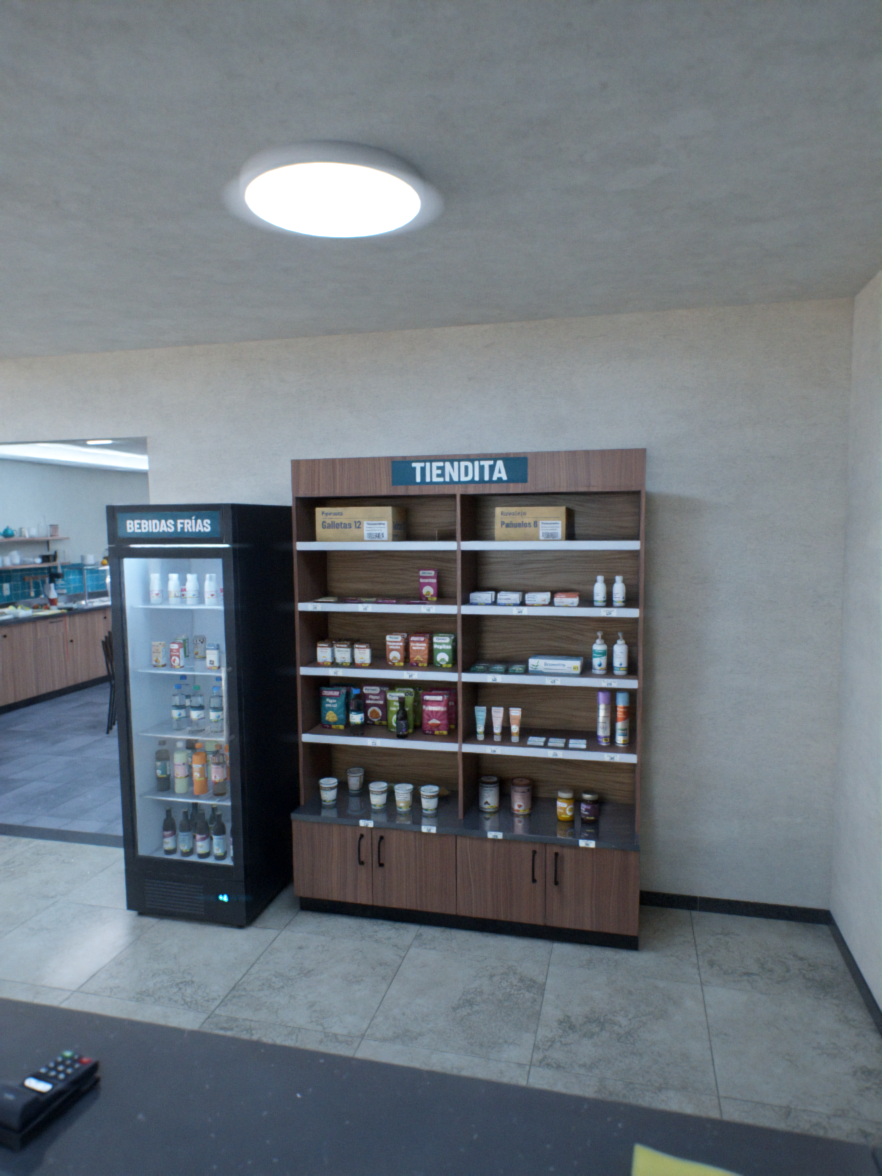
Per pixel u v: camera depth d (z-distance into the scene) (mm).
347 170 1884
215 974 3090
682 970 3086
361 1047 2651
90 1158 1234
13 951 3272
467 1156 1231
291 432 3826
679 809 3539
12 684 7452
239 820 3361
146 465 10463
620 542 3124
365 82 1593
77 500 9167
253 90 1618
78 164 1941
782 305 3234
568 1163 1216
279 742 3705
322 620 3777
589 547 3156
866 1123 2296
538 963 3148
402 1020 2793
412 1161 1222
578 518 3501
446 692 3629
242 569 3328
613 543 3131
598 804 3340
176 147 1859
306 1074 1418
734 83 1609
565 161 1950
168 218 2288
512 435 3561
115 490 9840
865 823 2924
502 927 3366
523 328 3503
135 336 3709
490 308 3284
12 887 3853
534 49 1487
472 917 3396
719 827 3503
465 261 2690
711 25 1420
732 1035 2694
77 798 5105
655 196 2166
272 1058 1461
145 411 4013
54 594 8190
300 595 3521
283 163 1854
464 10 1372
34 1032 1543
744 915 3502
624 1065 2551
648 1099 2400
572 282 2938
